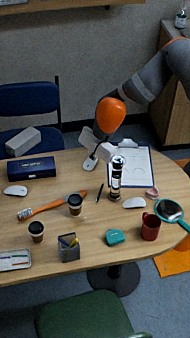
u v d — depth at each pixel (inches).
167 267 104.04
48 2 77.44
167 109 107.07
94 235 71.69
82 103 114.49
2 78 100.11
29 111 92.10
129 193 76.11
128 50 101.44
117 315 76.85
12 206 73.36
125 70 107.23
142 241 71.78
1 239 70.30
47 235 71.14
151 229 68.58
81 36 94.63
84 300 77.71
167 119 108.87
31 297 98.89
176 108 104.05
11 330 95.13
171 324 98.21
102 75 107.12
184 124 110.03
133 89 62.84
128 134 124.01
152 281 102.67
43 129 96.11
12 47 92.72
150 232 69.37
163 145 117.01
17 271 67.88
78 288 100.62
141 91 62.65
